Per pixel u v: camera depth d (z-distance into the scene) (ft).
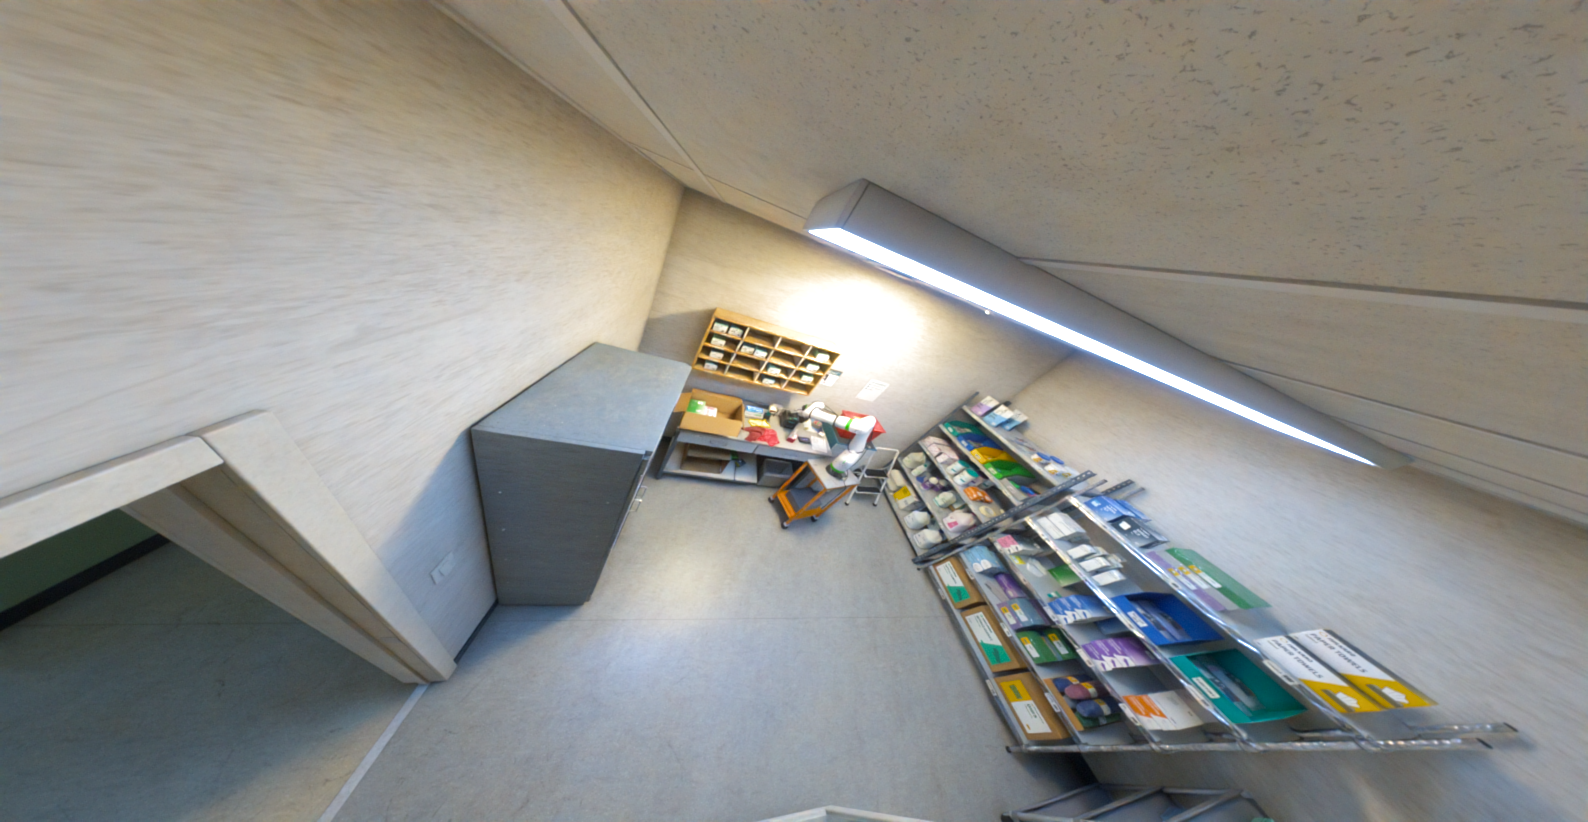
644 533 7.175
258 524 1.385
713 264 6.454
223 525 1.341
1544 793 3.238
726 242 6.184
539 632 5.082
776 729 5.043
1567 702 3.292
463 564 3.377
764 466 9.584
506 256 2.056
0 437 0.734
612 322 4.791
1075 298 1.711
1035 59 0.440
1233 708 4.127
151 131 0.752
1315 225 0.546
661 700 4.879
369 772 3.554
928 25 0.452
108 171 0.724
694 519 7.962
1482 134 0.325
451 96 1.344
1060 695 5.568
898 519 10.779
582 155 2.372
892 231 1.390
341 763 3.543
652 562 6.669
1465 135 0.332
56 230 0.697
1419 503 4.280
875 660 6.487
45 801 2.895
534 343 2.856
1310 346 1.165
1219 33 0.327
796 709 5.350
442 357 1.899
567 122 2.074
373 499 1.852
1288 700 4.370
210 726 3.470
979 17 0.411
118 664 3.602
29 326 0.712
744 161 1.786
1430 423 1.608
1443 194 0.404
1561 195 0.353
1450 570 3.974
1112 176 0.630
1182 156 0.509
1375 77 0.313
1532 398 0.879
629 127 2.124
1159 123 0.464
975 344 8.498
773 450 8.108
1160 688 5.359
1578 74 0.260
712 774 4.405
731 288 6.837
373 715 3.885
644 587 6.194
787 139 1.152
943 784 5.156
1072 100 0.484
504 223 1.922
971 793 5.178
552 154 2.066
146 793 3.069
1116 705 5.506
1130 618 5.202
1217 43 0.337
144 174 0.766
